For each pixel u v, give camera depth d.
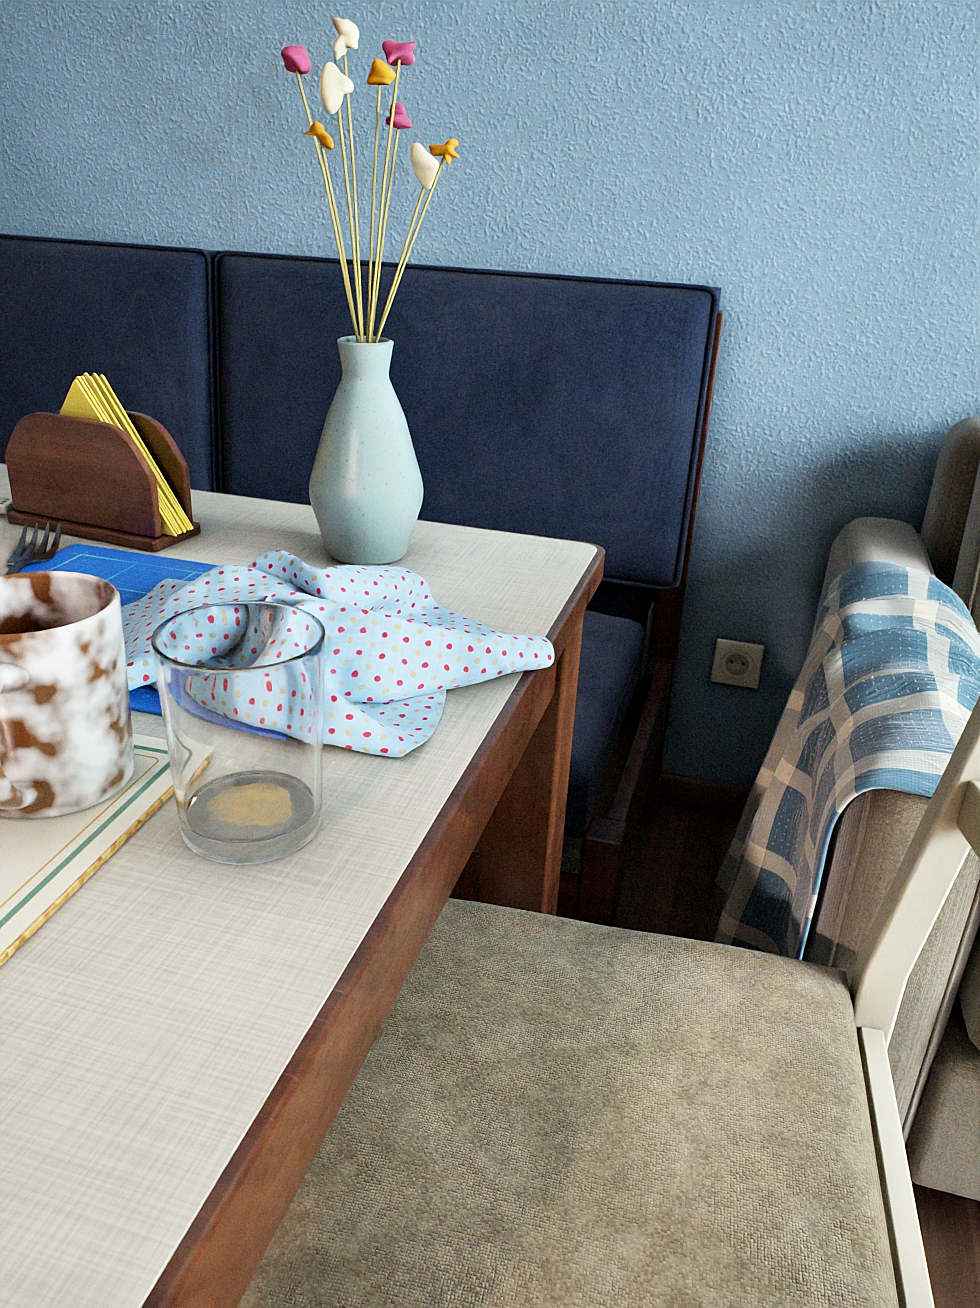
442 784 0.517
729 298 1.488
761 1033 0.738
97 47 1.598
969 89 1.309
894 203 1.382
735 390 1.538
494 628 0.701
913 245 1.396
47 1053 0.349
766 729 1.747
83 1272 0.281
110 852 0.449
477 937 0.817
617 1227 0.595
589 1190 0.618
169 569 0.767
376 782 0.516
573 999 0.758
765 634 1.679
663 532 1.515
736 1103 0.680
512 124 1.476
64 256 1.635
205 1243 0.293
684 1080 0.697
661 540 1.519
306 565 0.648
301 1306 0.546
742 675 1.707
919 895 0.743
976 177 1.345
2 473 0.988
